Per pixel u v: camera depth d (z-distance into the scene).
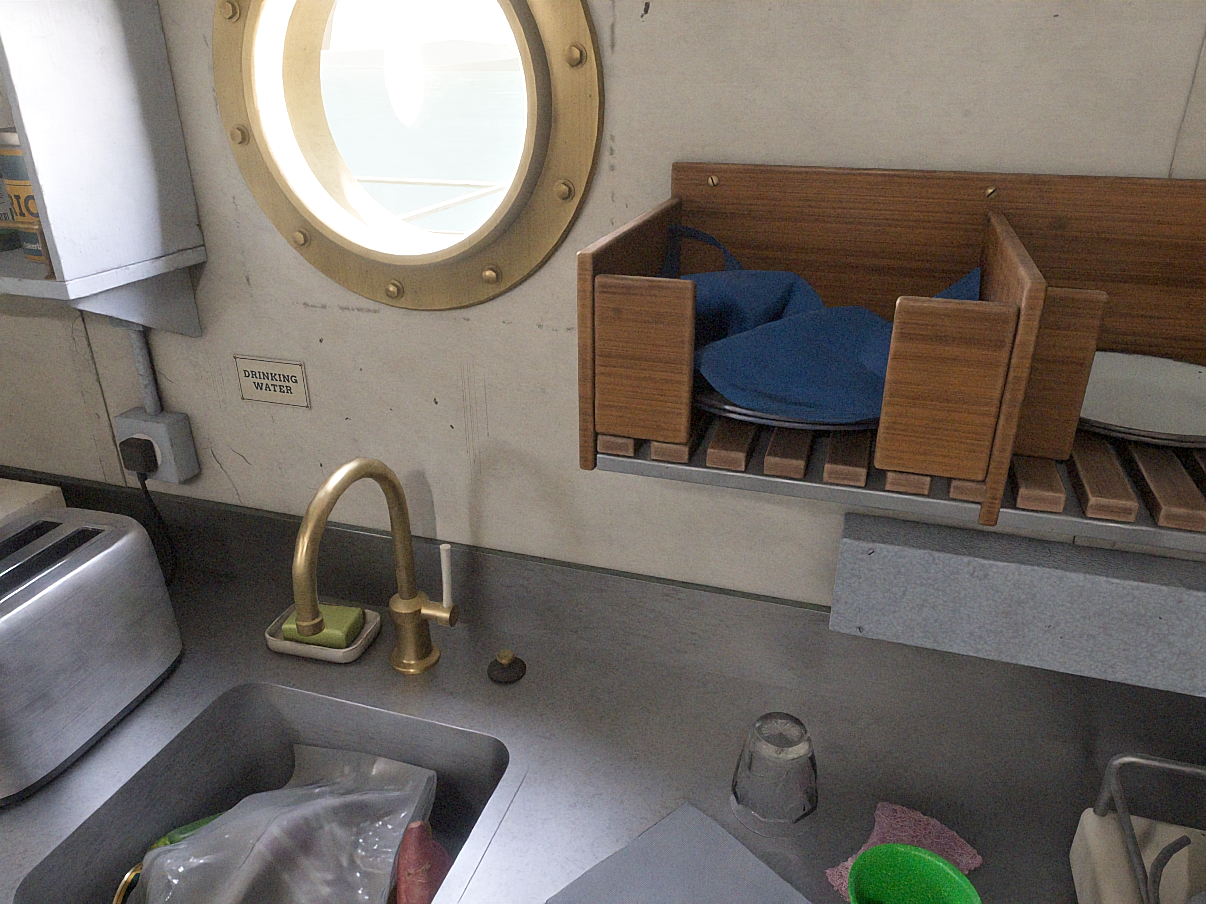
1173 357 0.720
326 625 1.033
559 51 0.774
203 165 0.946
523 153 0.800
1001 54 0.682
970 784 0.851
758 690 0.978
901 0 0.688
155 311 0.968
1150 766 0.685
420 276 0.908
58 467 1.216
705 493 0.920
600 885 0.733
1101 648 0.791
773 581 0.938
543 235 0.848
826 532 0.895
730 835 0.778
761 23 0.725
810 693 0.973
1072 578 0.773
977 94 0.698
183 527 1.180
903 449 0.551
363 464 0.853
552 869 0.762
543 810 0.822
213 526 1.161
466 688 0.981
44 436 1.199
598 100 0.781
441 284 0.904
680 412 0.588
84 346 1.104
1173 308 0.705
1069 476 0.591
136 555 0.930
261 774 1.031
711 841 0.773
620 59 0.771
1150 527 0.527
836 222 0.758
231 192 0.949
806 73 0.730
